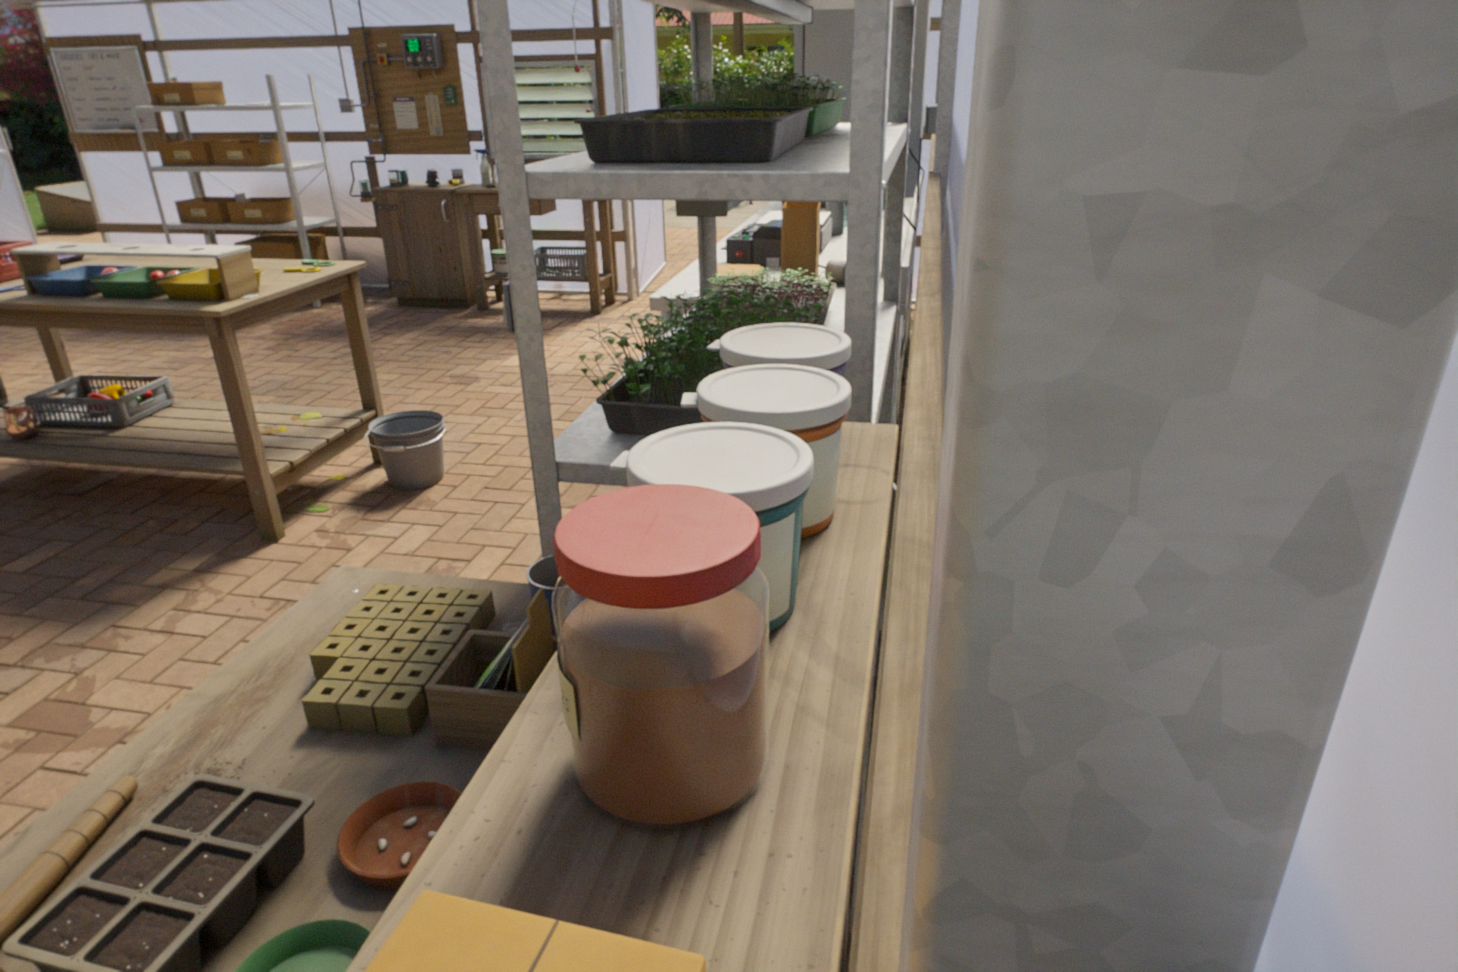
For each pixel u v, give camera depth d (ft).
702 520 1.191
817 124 4.897
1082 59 0.291
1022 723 0.398
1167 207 0.304
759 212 13.007
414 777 2.839
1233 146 0.293
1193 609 0.360
